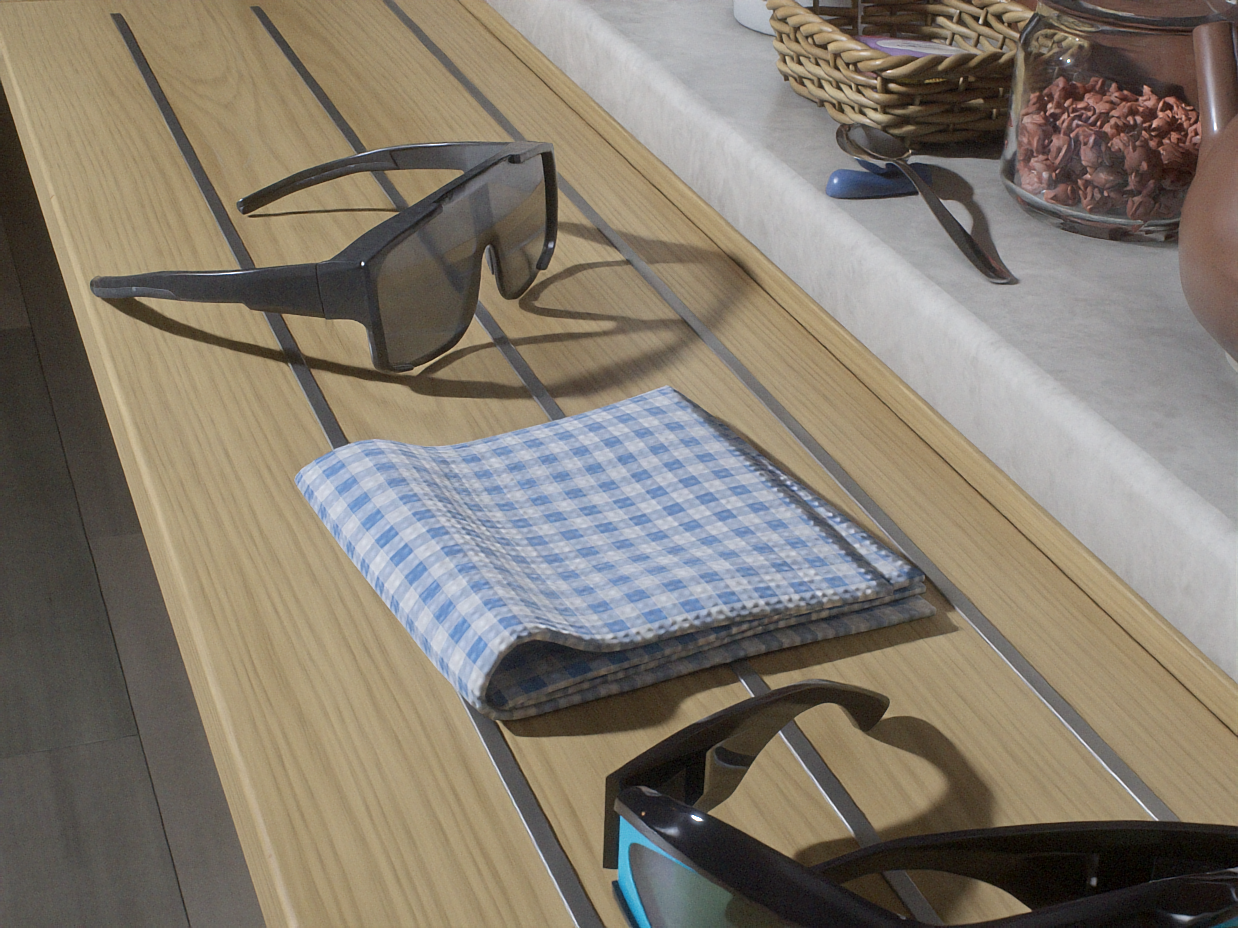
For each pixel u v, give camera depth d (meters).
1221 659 0.565
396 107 1.012
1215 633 0.566
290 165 0.930
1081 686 0.577
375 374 0.737
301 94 1.024
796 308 0.803
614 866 0.469
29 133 0.957
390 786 0.521
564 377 0.743
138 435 0.686
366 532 0.608
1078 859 0.455
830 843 0.508
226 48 1.088
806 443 0.702
